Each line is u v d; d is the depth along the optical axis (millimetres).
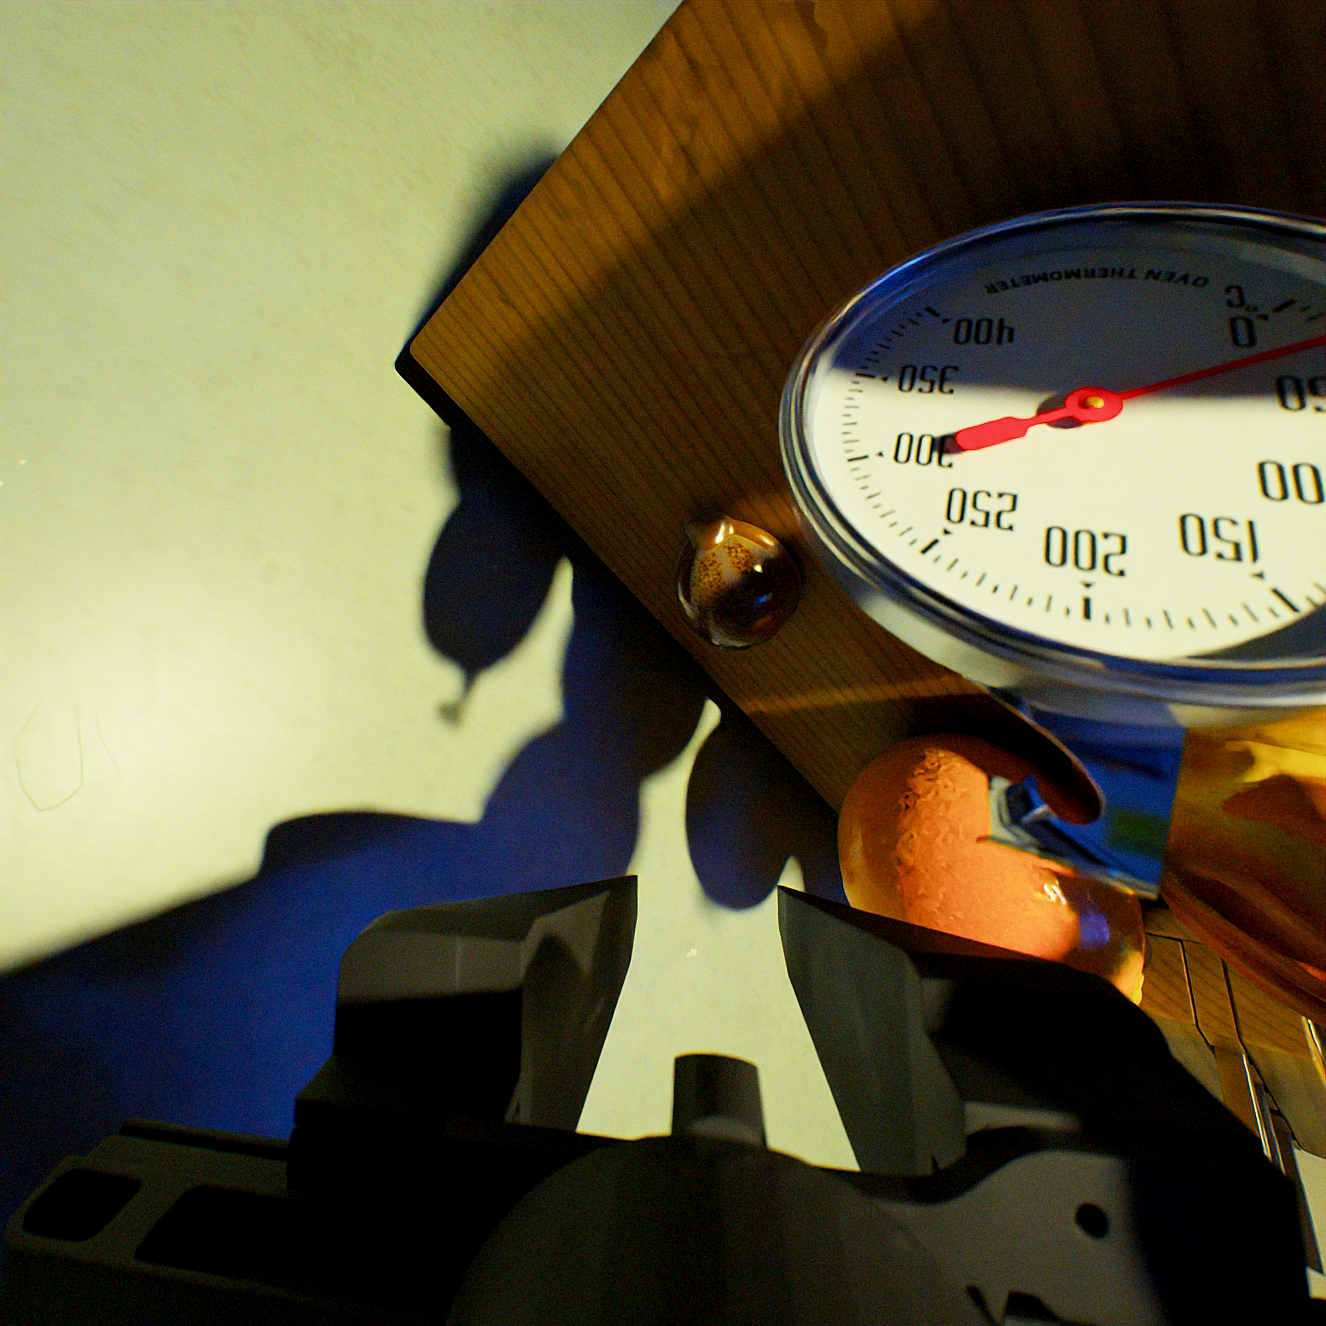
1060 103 81
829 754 252
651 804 231
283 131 188
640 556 207
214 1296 58
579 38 326
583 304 140
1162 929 215
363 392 187
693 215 114
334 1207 66
